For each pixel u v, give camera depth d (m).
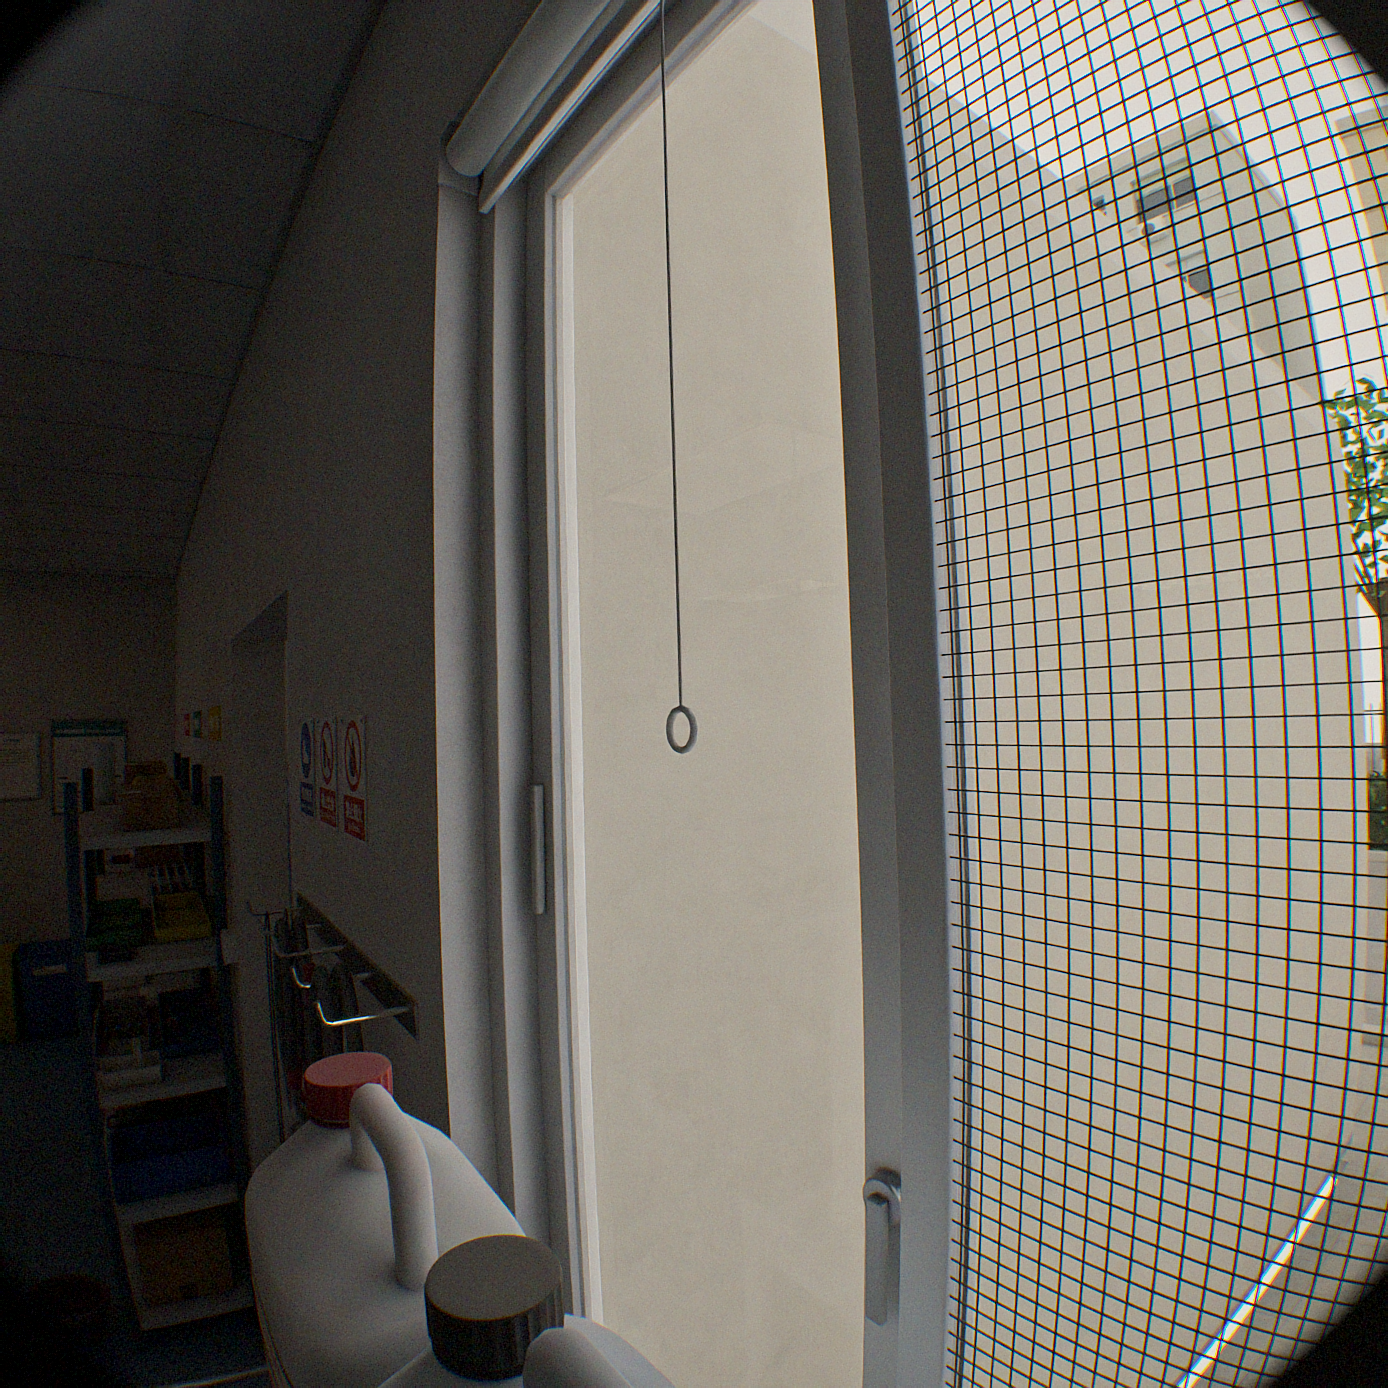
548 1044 0.729
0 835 4.622
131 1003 2.774
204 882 3.008
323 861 1.166
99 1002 2.693
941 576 0.355
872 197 0.376
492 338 0.757
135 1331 1.985
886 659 0.411
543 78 0.632
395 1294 0.315
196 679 3.482
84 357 2.036
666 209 0.497
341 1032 0.973
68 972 4.505
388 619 0.876
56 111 1.114
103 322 1.862
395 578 0.855
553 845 0.720
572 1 0.552
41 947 4.677
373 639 0.928
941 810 0.347
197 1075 2.239
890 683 0.370
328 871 1.138
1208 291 0.257
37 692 4.805
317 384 1.241
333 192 1.220
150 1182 2.142
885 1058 0.409
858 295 0.426
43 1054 4.177
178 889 3.122
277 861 2.268
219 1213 2.308
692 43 0.565
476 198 0.793
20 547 4.141
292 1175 0.382
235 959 2.195
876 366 0.377
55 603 4.891
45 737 4.820
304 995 1.032
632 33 0.545
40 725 4.806
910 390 0.360
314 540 1.224
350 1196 0.364
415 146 0.847
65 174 1.287
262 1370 1.094
